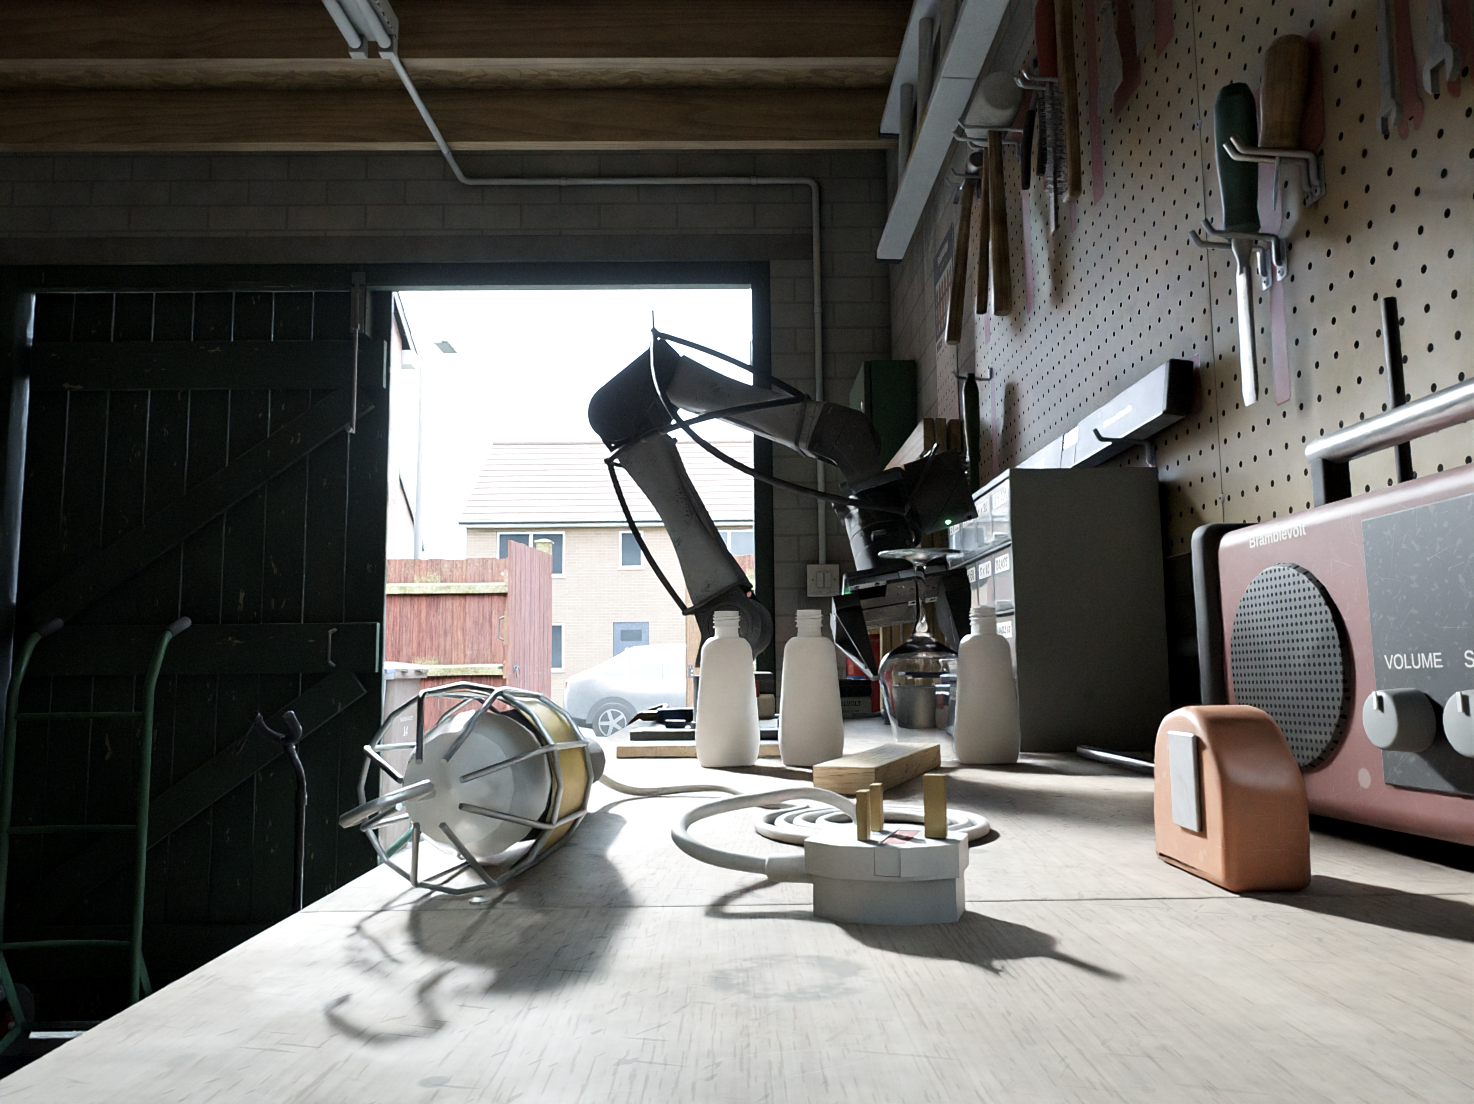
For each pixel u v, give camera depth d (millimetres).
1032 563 1058
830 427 1089
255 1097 220
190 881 2954
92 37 2480
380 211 3092
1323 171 783
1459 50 619
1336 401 770
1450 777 420
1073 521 1064
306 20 2493
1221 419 951
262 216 3085
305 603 3042
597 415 1151
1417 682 439
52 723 2995
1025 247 1575
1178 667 1109
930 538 1947
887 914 359
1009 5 1746
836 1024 260
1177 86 1037
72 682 3008
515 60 2501
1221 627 601
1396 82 697
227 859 2962
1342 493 589
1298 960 311
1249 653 565
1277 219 850
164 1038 256
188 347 3092
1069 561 1059
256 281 3076
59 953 2904
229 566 3050
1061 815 610
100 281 3067
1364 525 472
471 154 3115
